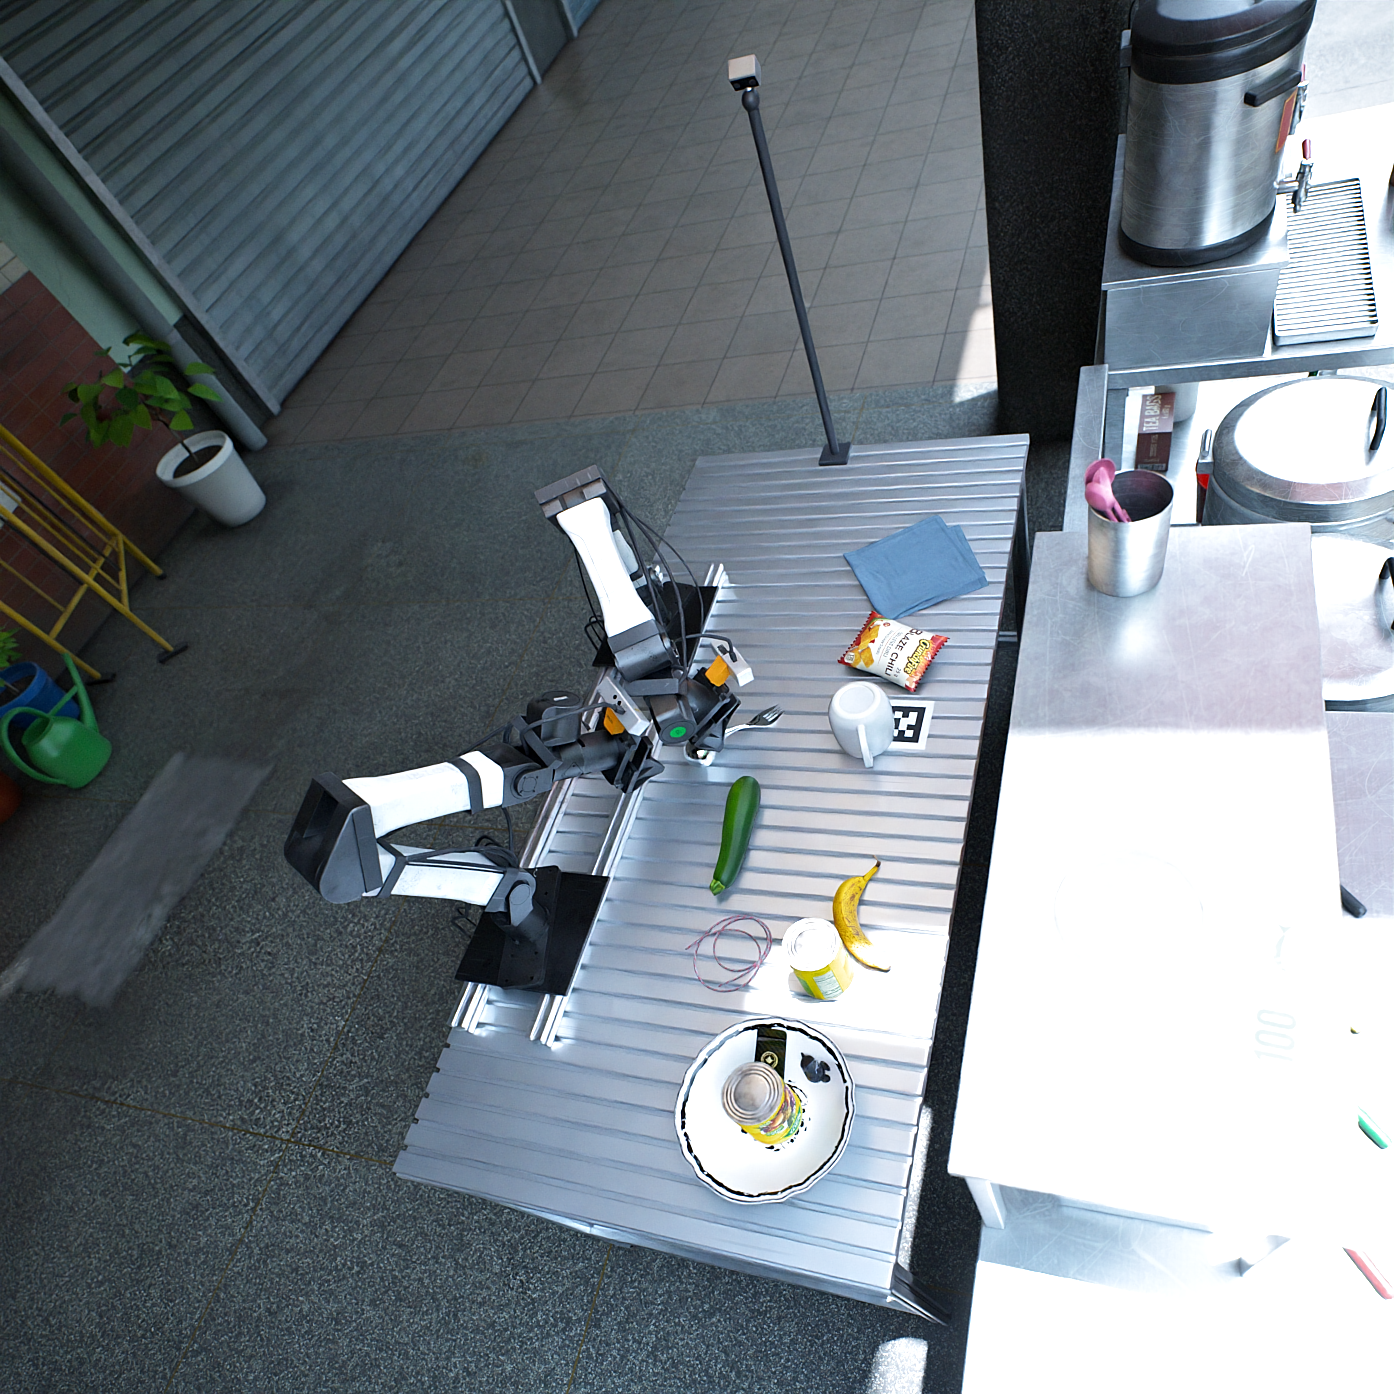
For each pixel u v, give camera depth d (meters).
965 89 4.421
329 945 2.491
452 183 5.382
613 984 1.318
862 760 1.425
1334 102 3.538
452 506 3.532
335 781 1.031
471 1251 1.940
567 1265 1.876
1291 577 0.903
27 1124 2.414
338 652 3.203
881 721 1.366
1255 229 1.533
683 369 3.662
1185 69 1.351
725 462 1.939
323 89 4.519
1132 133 1.486
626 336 3.925
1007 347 2.654
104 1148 2.313
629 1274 1.837
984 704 1.426
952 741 1.403
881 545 1.674
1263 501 1.462
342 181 4.650
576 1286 1.850
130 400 3.391
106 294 3.654
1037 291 2.496
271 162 4.277
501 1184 1.197
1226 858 0.764
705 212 4.399
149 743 3.188
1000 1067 0.717
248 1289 2.017
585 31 6.410
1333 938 0.705
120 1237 2.165
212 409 4.090
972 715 1.421
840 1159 1.110
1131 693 0.875
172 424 3.390
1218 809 0.789
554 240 4.655
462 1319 1.869
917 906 1.273
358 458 3.924
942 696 1.455
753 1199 1.051
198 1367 1.951
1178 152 1.439
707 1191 1.128
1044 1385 0.867
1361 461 1.423
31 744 3.003
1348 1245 0.604
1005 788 0.852
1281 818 0.771
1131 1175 0.653
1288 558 0.917
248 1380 1.910
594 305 4.157
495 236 4.869
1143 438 2.342
